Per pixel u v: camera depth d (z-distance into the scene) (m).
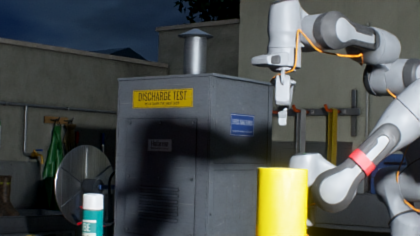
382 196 2.331
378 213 5.786
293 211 1.685
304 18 1.998
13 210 5.935
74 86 6.964
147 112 3.889
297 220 1.689
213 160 3.650
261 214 1.706
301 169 1.699
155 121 3.845
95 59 7.174
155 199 3.810
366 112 6.528
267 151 4.011
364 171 1.766
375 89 2.280
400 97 1.830
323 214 6.087
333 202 1.764
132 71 7.569
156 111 3.851
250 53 7.356
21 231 5.793
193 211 3.664
